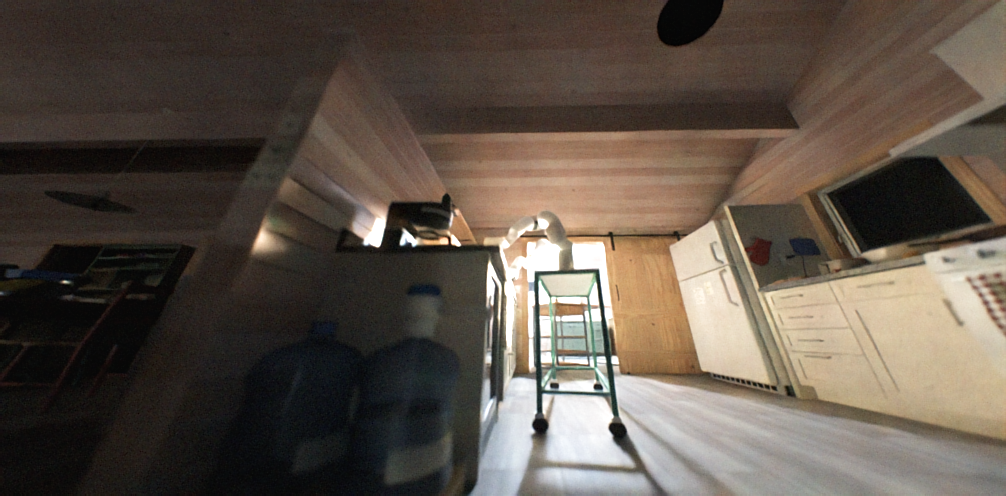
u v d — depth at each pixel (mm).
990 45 1225
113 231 3724
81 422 1245
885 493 688
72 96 2493
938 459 876
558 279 1600
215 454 639
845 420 1275
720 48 2184
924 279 1195
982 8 1395
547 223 1773
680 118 2401
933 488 710
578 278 1571
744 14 2033
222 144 2507
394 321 929
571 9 2022
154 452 538
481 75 2338
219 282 689
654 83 2369
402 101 2495
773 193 2576
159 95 2479
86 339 1524
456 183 3125
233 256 720
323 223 988
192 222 3602
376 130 1347
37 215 3541
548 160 2906
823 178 2126
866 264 1579
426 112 2509
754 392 1894
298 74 2346
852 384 1464
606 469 811
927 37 1583
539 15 2050
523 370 2849
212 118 2541
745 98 2448
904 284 1258
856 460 869
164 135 2458
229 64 2298
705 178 3045
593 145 2780
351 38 1159
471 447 771
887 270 1322
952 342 1118
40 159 2957
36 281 2980
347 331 918
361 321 931
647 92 2421
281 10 2043
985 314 992
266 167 844
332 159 1037
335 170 1053
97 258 3283
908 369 1248
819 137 2172
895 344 1291
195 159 2939
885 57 1768
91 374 2629
